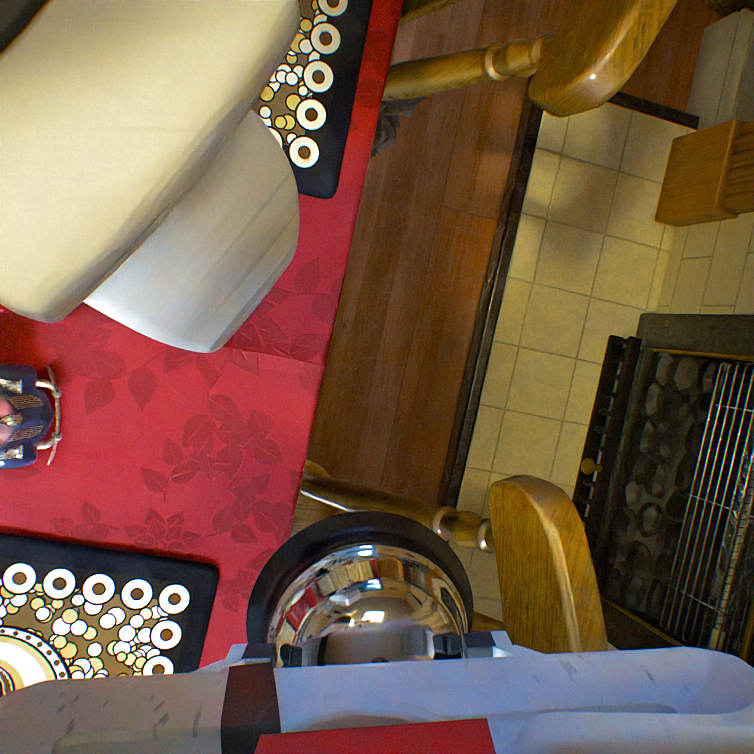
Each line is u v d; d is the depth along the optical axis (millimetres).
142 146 117
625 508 1299
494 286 1307
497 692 213
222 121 124
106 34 113
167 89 117
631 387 1386
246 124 168
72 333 491
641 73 1379
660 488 1257
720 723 172
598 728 169
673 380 1254
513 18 1315
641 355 1314
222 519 524
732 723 172
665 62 1388
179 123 119
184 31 117
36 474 494
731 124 1220
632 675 219
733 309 1204
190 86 118
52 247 116
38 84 111
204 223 169
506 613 557
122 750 198
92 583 504
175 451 513
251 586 533
